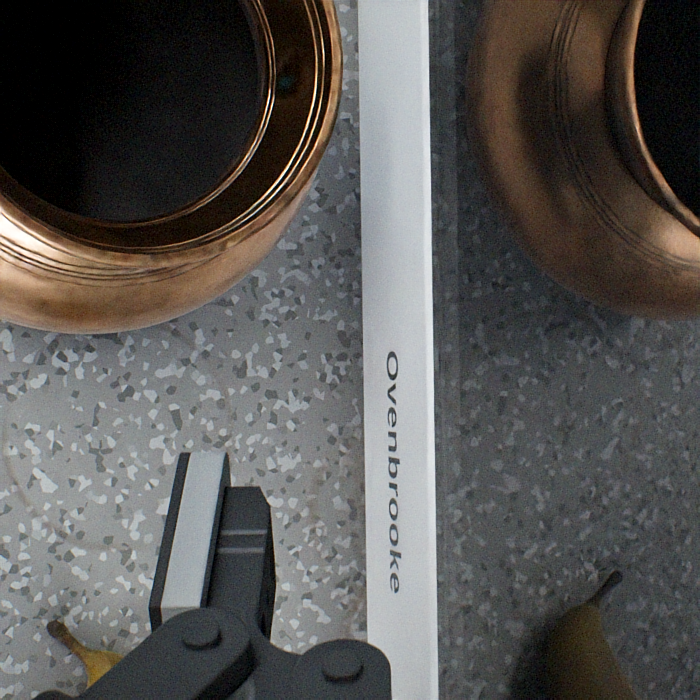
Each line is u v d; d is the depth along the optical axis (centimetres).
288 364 48.5
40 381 45.8
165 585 23.2
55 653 45.9
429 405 43.7
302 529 48.7
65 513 46.0
